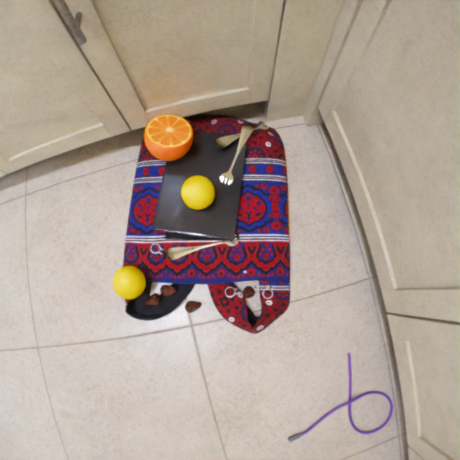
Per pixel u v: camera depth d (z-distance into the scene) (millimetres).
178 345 500
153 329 507
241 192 539
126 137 609
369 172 416
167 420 462
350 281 524
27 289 525
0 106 334
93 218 563
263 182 543
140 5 269
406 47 244
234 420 462
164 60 375
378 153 376
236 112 619
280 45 383
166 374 486
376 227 421
